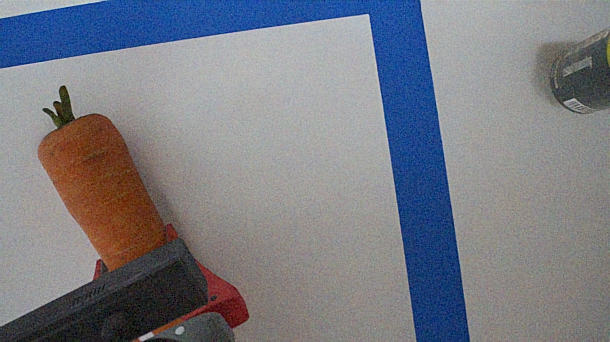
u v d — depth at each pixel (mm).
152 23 575
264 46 574
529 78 572
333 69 573
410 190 569
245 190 570
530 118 570
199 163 571
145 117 572
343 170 570
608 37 441
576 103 524
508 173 569
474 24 573
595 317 565
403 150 570
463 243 568
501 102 571
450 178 569
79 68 574
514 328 565
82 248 569
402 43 573
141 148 571
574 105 531
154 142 572
